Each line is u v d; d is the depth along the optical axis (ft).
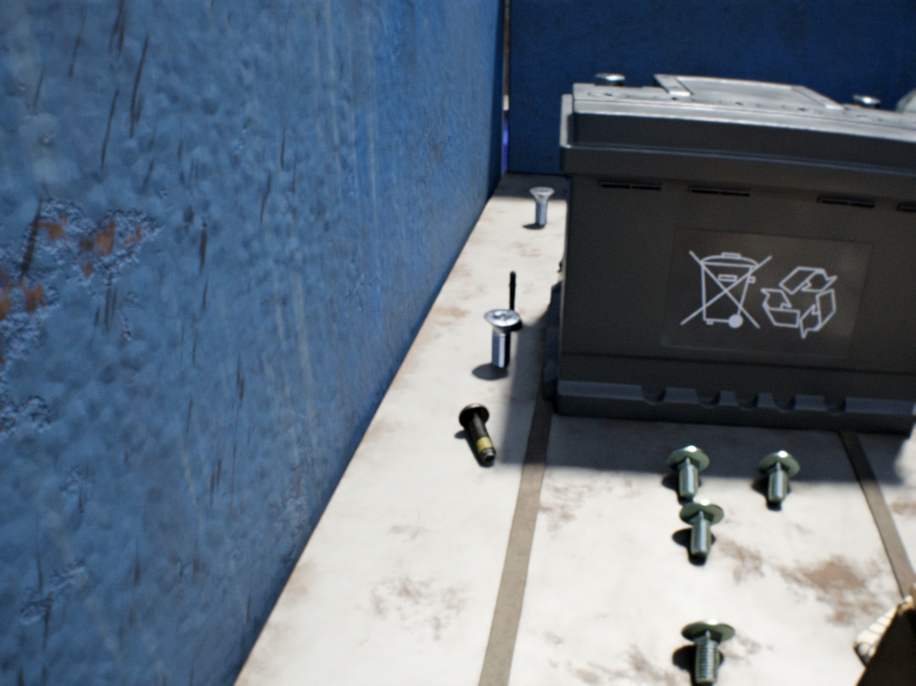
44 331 0.553
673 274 1.343
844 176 1.180
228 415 0.897
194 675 0.833
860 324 1.325
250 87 0.867
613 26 2.852
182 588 0.802
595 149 1.236
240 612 0.961
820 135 1.173
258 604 1.021
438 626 1.012
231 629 0.934
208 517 0.859
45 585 0.563
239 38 0.822
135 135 0.649
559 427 1.462
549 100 3.053
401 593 1.070
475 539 1.176
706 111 1.268
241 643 0.967
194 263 0.785
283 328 1.047
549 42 2.937
